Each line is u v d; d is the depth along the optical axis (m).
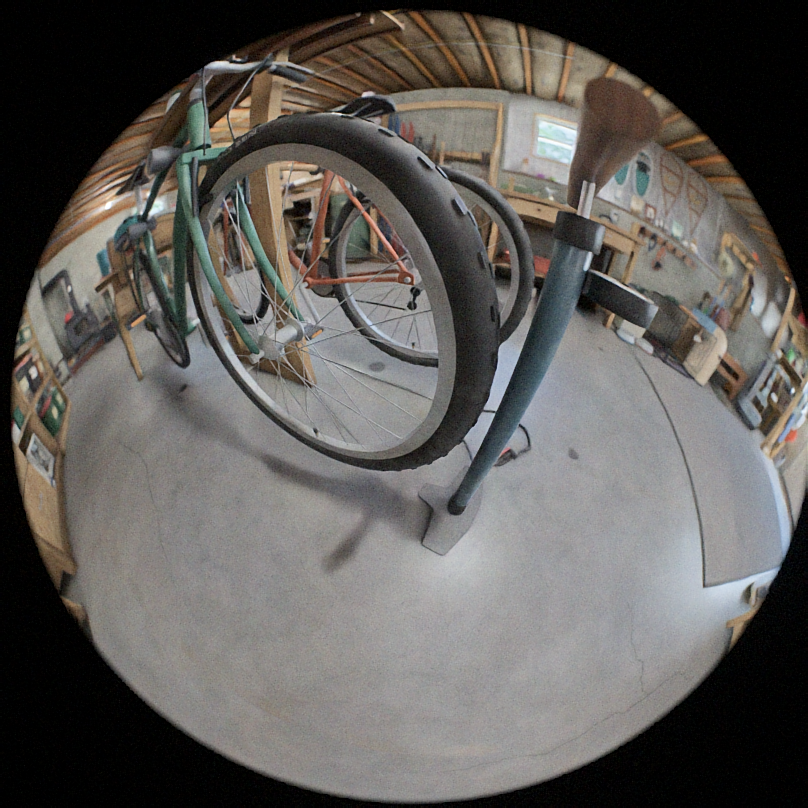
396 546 0.464
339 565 0.422
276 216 0.393
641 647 0.174
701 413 0.852
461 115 1.015
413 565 0.435
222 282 0.636
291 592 0.361
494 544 0.469
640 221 1.046
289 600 0.347
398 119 1.155
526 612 0.346
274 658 0.237
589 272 0.130
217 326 0.415
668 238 0.953
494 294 0.179
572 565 0.411
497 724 0.137
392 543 0.469
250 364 0.902
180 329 0.502
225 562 0.370
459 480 0.577
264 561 0.398
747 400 0.796
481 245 0.154
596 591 0.348
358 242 2.118
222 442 0.613
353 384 0.834
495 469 0.615
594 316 1.728
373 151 0.107
